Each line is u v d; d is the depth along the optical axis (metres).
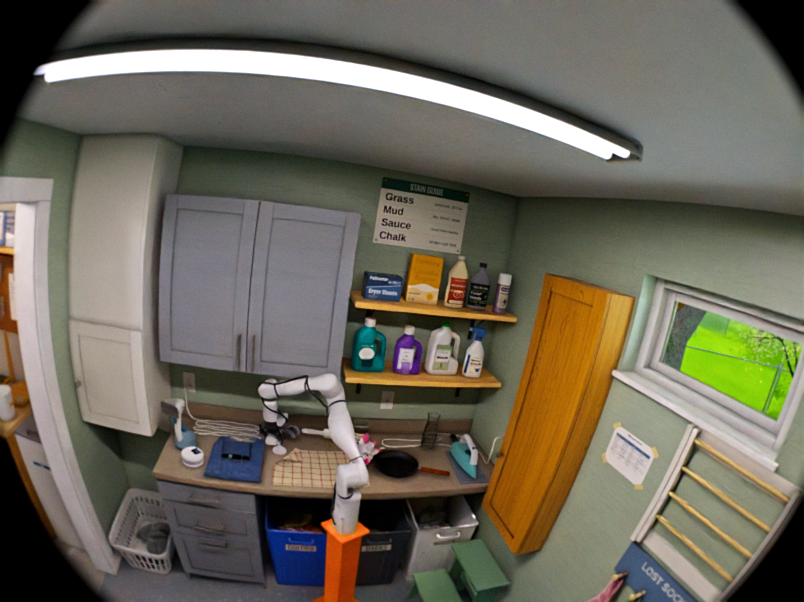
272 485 1.491
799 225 0.598
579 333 1.304
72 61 0.346
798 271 0.605
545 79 0.482
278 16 0.378
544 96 0.551
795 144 0.319
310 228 1.536
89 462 1.335
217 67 0.481
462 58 0.473
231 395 1.890
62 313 1.185
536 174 1.280
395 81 0.557
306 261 1.561
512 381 1.942
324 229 1.552
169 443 1.543
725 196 0.758
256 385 1.917
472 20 0.357
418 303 1.880
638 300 1.200
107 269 1.271
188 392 1.821
